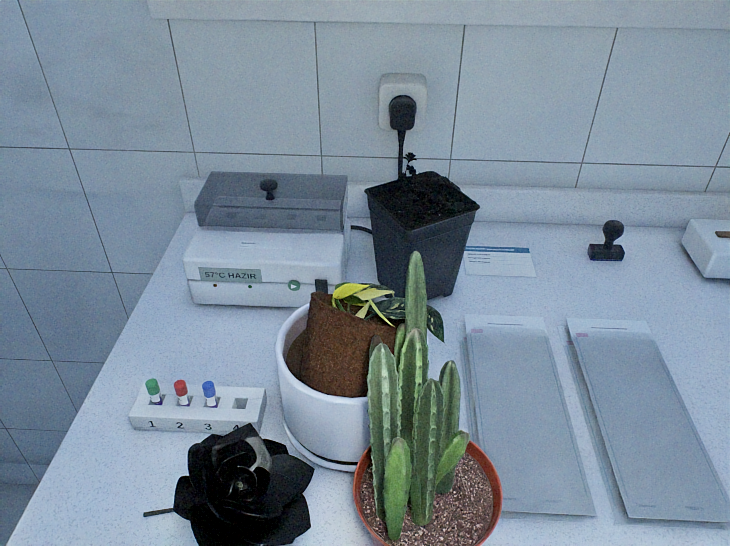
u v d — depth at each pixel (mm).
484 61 799
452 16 754
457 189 739
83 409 644
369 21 763
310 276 726
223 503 516
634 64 791
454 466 414
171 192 958
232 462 536
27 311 1149
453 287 789
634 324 731
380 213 718
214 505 502
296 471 572
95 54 821
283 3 755
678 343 727
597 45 778
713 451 604
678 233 916
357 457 560
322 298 529
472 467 491
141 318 759
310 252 730
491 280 823
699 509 537
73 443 609
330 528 538
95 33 802
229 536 495
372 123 864
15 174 952
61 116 883
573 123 847
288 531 515
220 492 520
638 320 759
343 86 831
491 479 479
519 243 893
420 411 378
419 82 784
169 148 907
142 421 611
